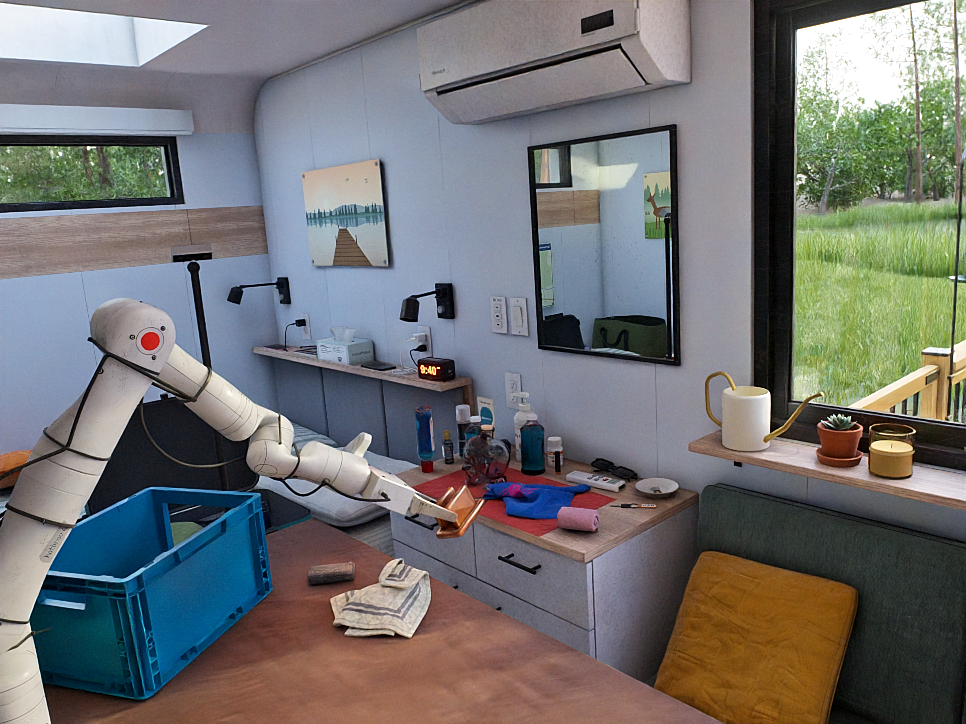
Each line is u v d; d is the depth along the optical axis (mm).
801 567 1613
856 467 1509
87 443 988
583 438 2170
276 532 1939
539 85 1851
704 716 1137
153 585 1295
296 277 3277
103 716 1232
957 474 1435
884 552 1493
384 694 1244
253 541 1568
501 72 1891
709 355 1810
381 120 2616
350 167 2776
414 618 1458
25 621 975
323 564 1738
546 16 1732
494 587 1887
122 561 1574
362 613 1463
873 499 1576
